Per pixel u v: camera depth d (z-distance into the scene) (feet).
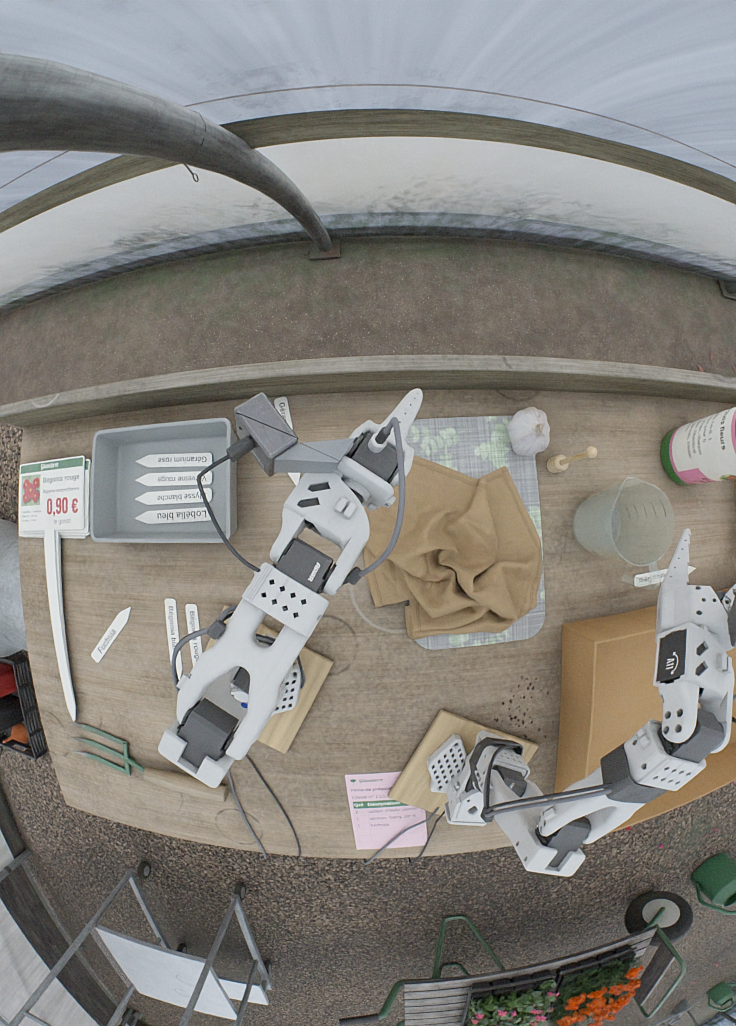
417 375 1.457
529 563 1.514
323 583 0.870
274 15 0.418
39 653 1.539
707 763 1.405
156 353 4.543
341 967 3.797
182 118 0.763
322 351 4.533
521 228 4.067
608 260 4.661
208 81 0.714
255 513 1.597
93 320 4.595
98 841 3.976
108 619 1.558
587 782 0.711
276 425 0.808
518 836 0.792
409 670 1.549
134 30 0.343
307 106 1.087
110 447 1.549
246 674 1.104
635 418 1.629
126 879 3.362
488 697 1.539
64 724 1.510
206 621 1.562
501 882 3.982
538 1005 2.085
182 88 0.718
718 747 0.550
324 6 0.405
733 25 0.188
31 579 1.569
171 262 4.652
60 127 0.400
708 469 1.319
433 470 1.595
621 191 2.158
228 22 0.414
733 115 0.515
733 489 1.605
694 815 4.011
